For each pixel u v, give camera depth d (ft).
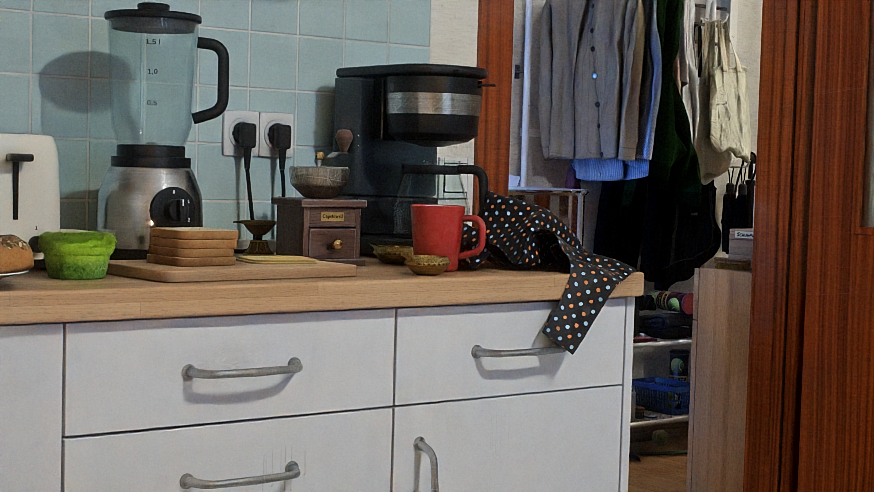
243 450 6.348
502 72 9.506
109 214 7.246
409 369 6.873
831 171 11.151
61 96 7.720
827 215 11.184
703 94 18.275
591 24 16.438
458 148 9.369
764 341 11.742
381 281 6.660
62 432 5.859
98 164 7.871
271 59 8.486
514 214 7.976
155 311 5.970
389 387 6.808
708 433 12.648
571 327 7.291
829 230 11.173
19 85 7.576
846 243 11.061
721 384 12.523
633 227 18.154
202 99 8.229
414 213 7.282
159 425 6.093
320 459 6.597
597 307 7.324
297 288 6.381
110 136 7.903
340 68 8.474
